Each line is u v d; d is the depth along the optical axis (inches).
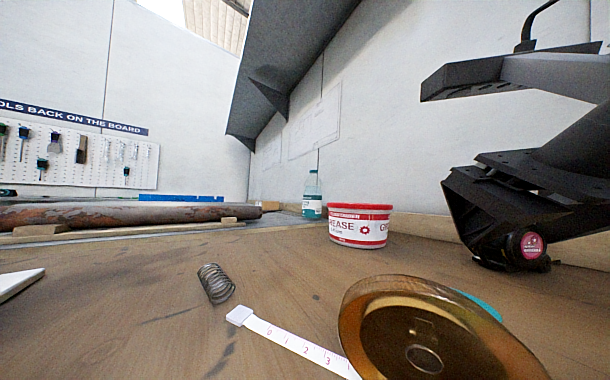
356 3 18.70
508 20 8.85
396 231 12.58
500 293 4.28
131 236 8.96
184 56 55.86
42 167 38.04
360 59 18.11
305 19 21.07
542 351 2.60
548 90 4.08
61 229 8.08
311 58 26.87
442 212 10.84
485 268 5.92
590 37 6.85
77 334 2.67
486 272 5.58
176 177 54.68
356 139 17.88
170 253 6.51
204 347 2.50
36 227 7.46
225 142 63.75
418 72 12.71
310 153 26.30
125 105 47.55
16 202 37.30
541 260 5.55
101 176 44.36
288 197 32.75
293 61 27.56
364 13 18.02
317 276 4.93
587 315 3.51
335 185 20.46
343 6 19.54
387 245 8.65
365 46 17.60
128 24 47.85
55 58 40.36
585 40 6.94
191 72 57.07
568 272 5.78
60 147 40.38
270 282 4.49
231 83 64.99
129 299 3.59
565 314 3.52
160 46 52.13
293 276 4.88
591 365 2.40
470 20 10.22
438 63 11.58
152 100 51.04
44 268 4.93
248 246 7.75
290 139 33.41
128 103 47.91
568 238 5.27
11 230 7.65
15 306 3.27
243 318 3.03
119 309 3.27
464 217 5.86
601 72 3.35
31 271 4.24
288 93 35.02
